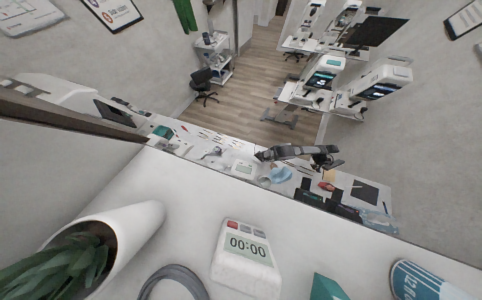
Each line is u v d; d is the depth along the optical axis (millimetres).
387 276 128
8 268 73
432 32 959
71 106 576
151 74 1291
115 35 908
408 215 589
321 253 137
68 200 139
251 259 94
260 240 121
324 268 131
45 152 105
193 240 144
